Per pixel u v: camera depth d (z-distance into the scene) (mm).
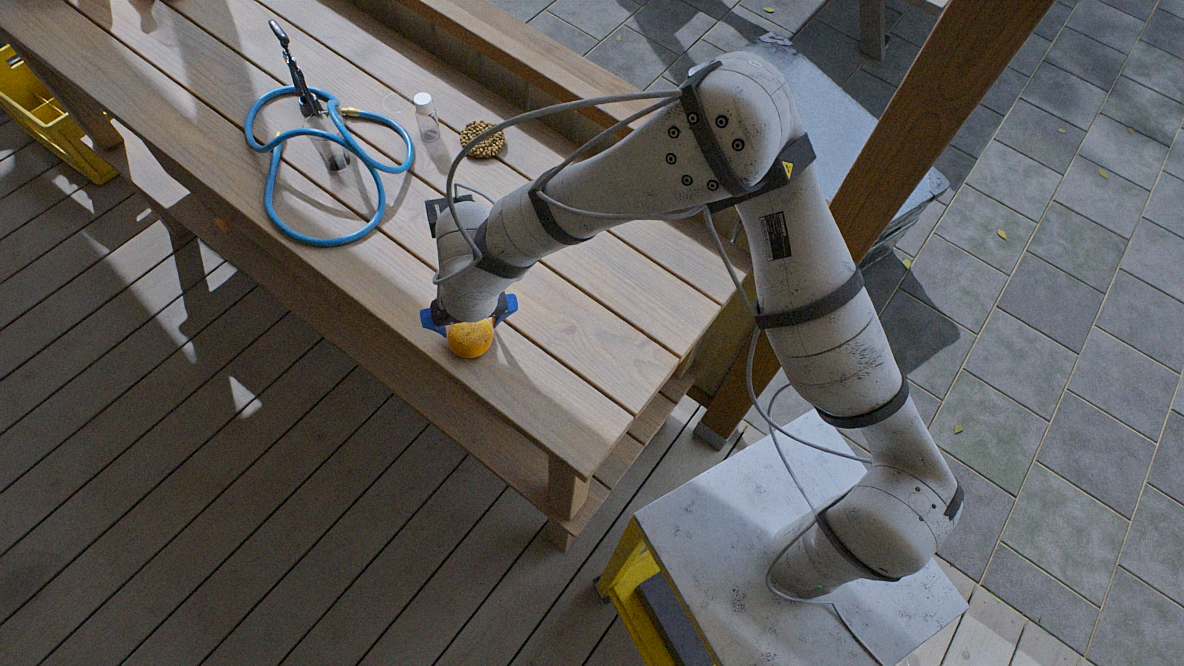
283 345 1971
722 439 1837
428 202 900
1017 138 2594
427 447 1857
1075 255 2340
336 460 1823
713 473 952
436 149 1246
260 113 1258
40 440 1793
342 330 1565
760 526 922
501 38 1239
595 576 1728
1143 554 1856
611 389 1043
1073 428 2024
